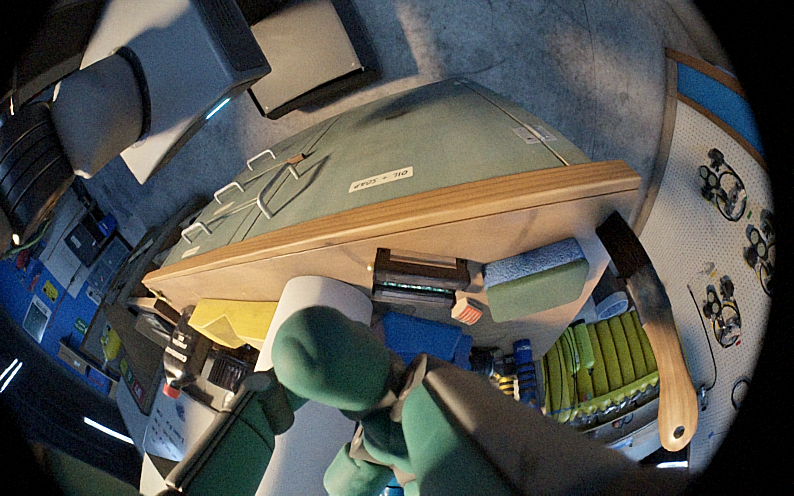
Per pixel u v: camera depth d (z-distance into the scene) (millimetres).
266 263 232
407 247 185
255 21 434
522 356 293
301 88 628
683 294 454
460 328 283
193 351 344
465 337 300
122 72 97
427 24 588
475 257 184
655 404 916
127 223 1844
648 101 421
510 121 278
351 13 468
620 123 600
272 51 527
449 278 171
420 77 760
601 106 595
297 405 62
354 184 300
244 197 512
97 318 972
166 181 1296
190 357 333
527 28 490
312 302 212
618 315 1967
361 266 212
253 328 275
